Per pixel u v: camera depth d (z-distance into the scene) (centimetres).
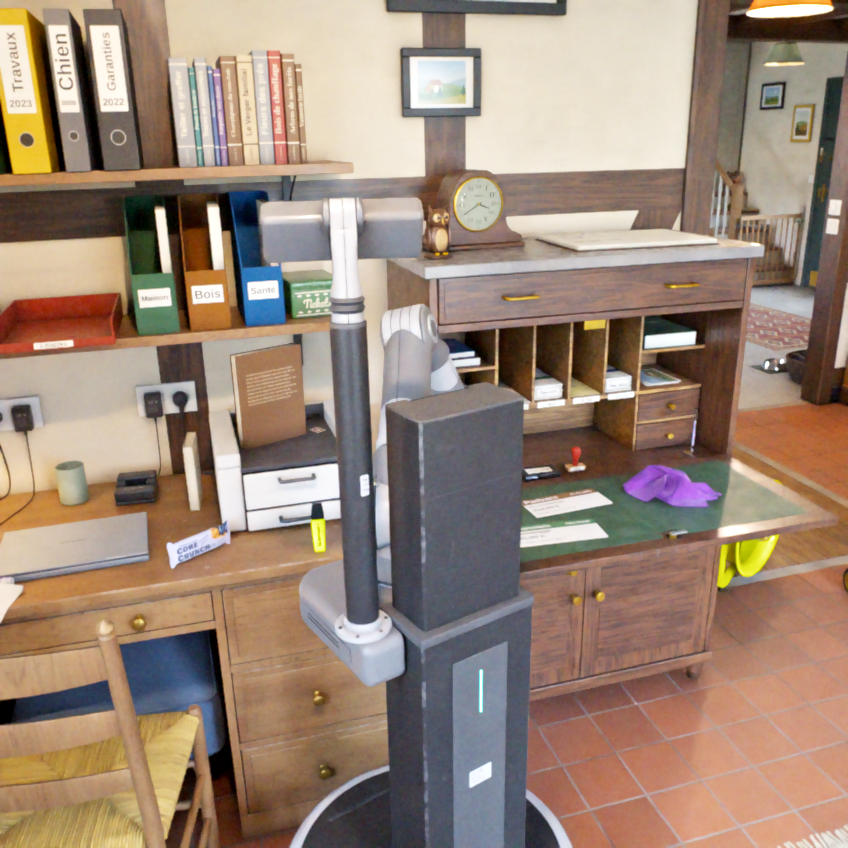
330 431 211.4
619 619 237.9
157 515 203.2
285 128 188.2
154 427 224.3
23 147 167.2
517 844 150.5
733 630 281.5
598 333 228.0
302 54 204.9
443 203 210.4
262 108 184.5
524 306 197.7
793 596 301.1
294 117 186.5
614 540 182.0
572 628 234.2
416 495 118.1
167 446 227.0
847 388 506.3
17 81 163.2
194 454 202.8
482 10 211.7
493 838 145.5
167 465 228.7
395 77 213.1
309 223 107.8
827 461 422.9
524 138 228.0
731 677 257.1
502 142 226.6
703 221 250.0
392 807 145.0
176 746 168.9
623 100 232.6
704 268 208.6
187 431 227.1
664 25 229.0
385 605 132.0
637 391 232.7
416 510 119.0
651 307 208.9
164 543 188.9
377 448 146.0
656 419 237.7
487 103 222.0
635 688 253.2
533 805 176.0
